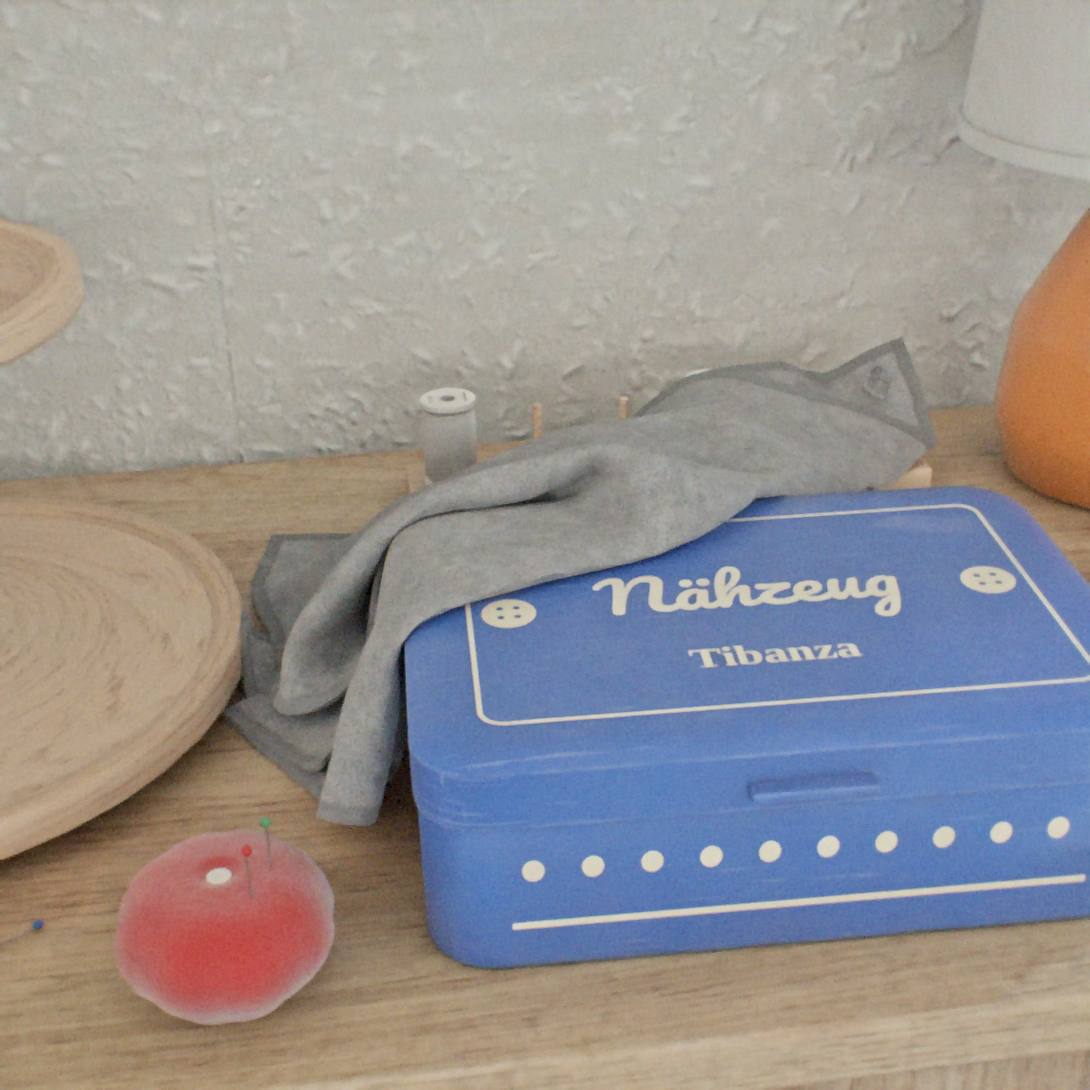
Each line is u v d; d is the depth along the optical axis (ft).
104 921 1.633
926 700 1.510
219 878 1.505
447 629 1.648
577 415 2.741
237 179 2.482
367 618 1.962
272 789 1.825
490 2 2.412
